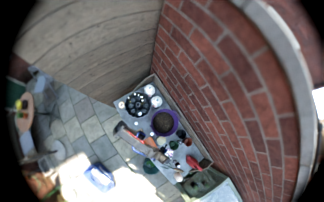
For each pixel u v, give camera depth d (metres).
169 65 0.608
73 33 0.195
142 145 0.468
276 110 0.181
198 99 0.540
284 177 0.154
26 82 0.851
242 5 0.121
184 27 0.330
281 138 0.177
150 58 0.746
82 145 1.232
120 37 0.377
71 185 0.854
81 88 0.480
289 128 0.146
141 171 1.425
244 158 0.395
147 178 1.409
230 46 0.232
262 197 0.296
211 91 0.417
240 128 0.353
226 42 0.235
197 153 0.928
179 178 0.714
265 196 0.267
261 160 0.282
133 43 0.474
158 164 0.799
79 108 1.386
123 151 1.449
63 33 0.163
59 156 0.928
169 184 1.468
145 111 0.899
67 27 0.159
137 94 0.827
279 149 0.187
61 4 0.086
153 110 0.929
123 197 1.145
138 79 0.984
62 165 0.931
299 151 0.107
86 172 0.981
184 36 0.362
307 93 0.077
